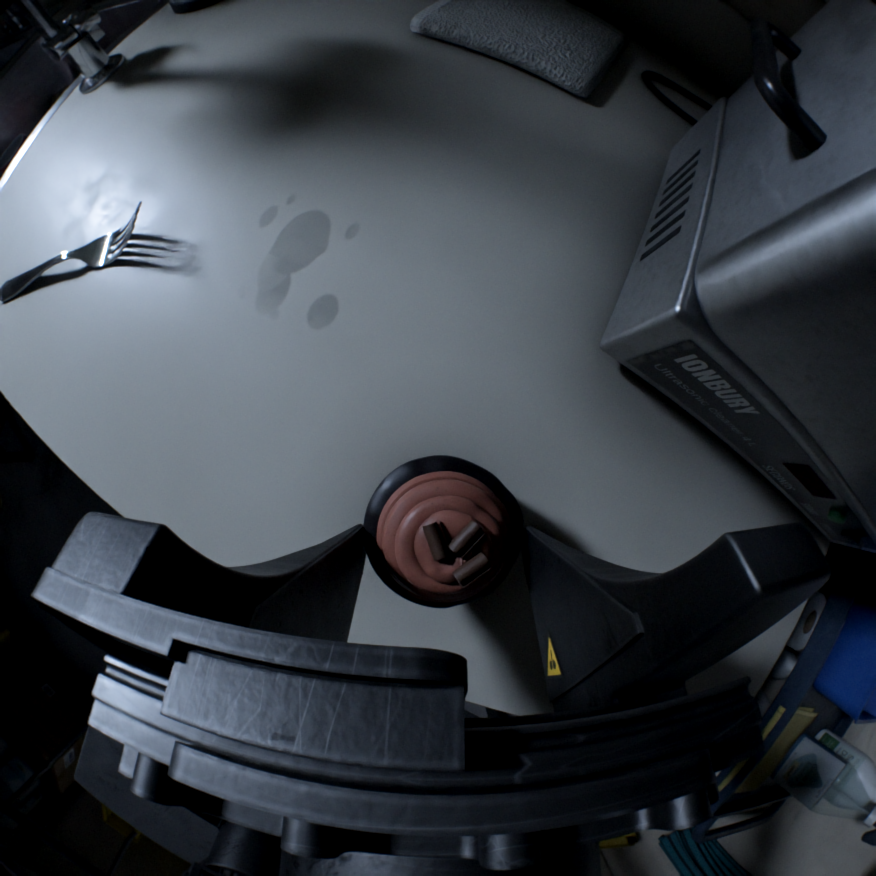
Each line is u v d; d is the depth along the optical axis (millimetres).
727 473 198
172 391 166
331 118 171
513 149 182
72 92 138
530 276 184
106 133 151
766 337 91
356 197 174
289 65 166
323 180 172
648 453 191
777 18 90
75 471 159
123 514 163
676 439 193
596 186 187
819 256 56
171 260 164
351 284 175
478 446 182
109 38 184
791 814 291
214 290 168
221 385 169
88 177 151
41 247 149
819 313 66
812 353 80
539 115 183
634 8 162
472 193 180
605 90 188
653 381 174
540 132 184
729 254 90
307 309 173
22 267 146
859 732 286
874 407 73
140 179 158
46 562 929
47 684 741
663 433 192
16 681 741
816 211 52
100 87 144
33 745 472
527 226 183
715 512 197
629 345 155
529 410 184
